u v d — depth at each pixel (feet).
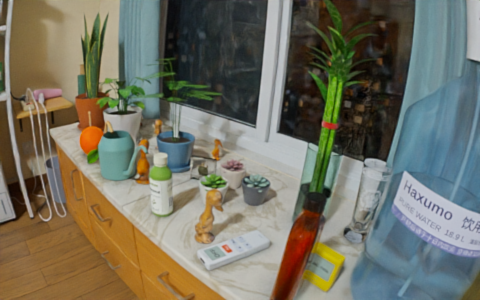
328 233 2.049
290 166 3.184
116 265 3.119
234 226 2.096
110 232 2.873
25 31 4.111
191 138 2.988
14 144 3.707
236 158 3.317
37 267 3.223
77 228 4.338
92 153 2.757
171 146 2.702
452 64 1.416
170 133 3.037
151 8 3.565
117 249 2.875
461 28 1.179
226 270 1.647
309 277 1.547
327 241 1.954
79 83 5.042
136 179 2.609
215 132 3.907
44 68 4.782
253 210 2.321
